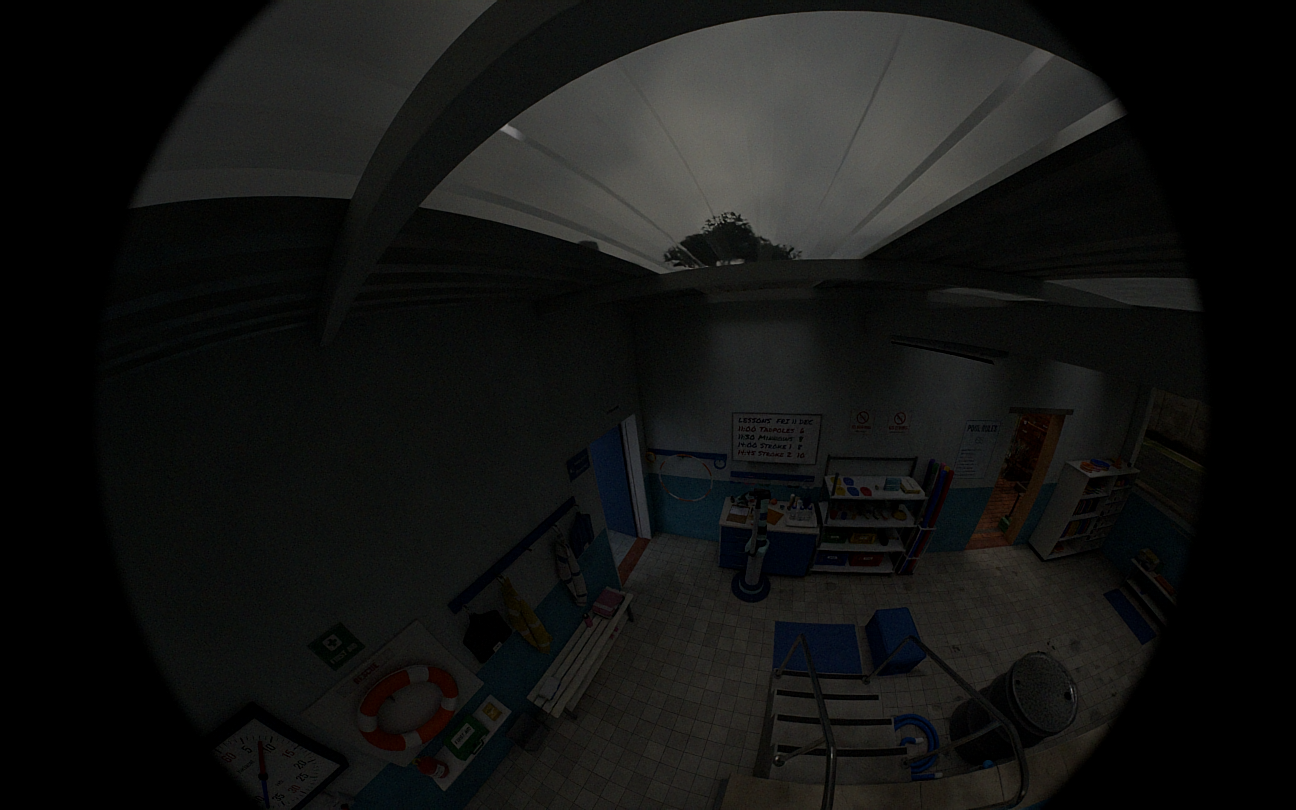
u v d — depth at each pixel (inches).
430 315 40.95
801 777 22.04
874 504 97.76
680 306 104.94
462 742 26.77
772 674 62.28
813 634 75.91
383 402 33.88
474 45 2.60
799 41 3.72
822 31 2.99
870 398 89.75
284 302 12.42
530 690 55.70
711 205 20.68
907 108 5.24
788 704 46.72
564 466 80.83
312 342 21.91
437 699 29.99
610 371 105.14
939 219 16.04
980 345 26.98
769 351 101.69
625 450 134.90
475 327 50.98
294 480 19.34
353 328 27.86
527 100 4.33
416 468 39.50
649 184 16.35
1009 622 36.56
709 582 113.62
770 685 59.31
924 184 11.46
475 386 52.18
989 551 71.42
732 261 50.21
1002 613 41.87
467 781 24.12
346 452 27.64
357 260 9.26
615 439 133.34
